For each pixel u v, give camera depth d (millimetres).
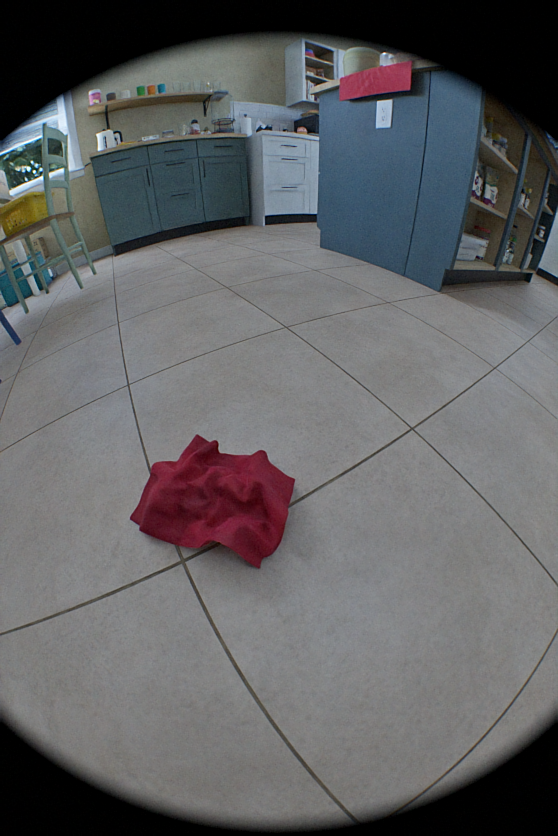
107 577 247
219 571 262
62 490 321
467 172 465
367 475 337
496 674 155
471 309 749
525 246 983
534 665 145
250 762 126
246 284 818
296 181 1763
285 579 256
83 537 277
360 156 725
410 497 313
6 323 634
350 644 207
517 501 292
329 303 695
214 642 211
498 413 409
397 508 304
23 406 458
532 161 595
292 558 271
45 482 329
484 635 189
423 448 363
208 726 151
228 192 1731
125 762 107
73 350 604
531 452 346
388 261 954
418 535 279
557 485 298
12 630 176
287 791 103
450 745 114
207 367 500
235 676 189
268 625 224
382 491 321
